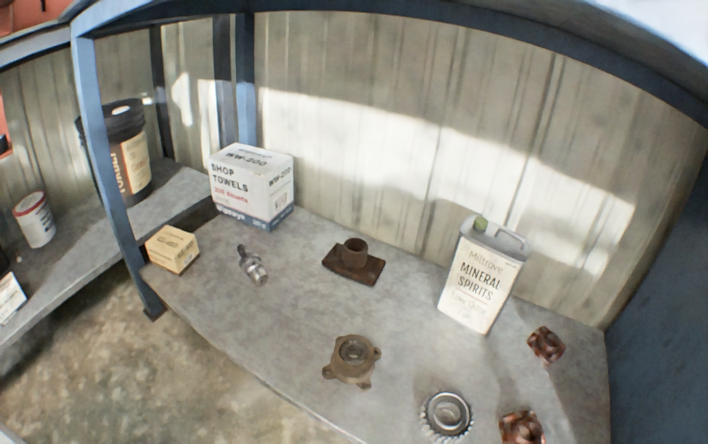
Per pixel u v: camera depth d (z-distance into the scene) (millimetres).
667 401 325
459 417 518
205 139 1359
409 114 845
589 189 667
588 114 595
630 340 558
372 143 946
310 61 916
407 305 790
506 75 666
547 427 506
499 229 635
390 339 699
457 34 664
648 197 576
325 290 808
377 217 1059
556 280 824
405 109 844
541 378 611
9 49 304
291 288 801
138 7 265
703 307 314
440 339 707
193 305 708
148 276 759
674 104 395
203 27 1059
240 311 718
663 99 408
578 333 720
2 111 342
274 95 1045
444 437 485
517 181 770
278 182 951
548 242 792
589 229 707
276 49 952
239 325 684
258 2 795
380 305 783
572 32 456
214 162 937
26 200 710
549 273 824
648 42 239
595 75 545
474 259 651
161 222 966
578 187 684
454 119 785
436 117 810
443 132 802
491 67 674
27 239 712
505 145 744
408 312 771
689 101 366
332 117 973
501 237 651
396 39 756
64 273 691
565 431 491
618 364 572
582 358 649
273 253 905
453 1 558
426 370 635
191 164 1482
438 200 921
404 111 848
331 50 865
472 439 502
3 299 466
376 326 728
